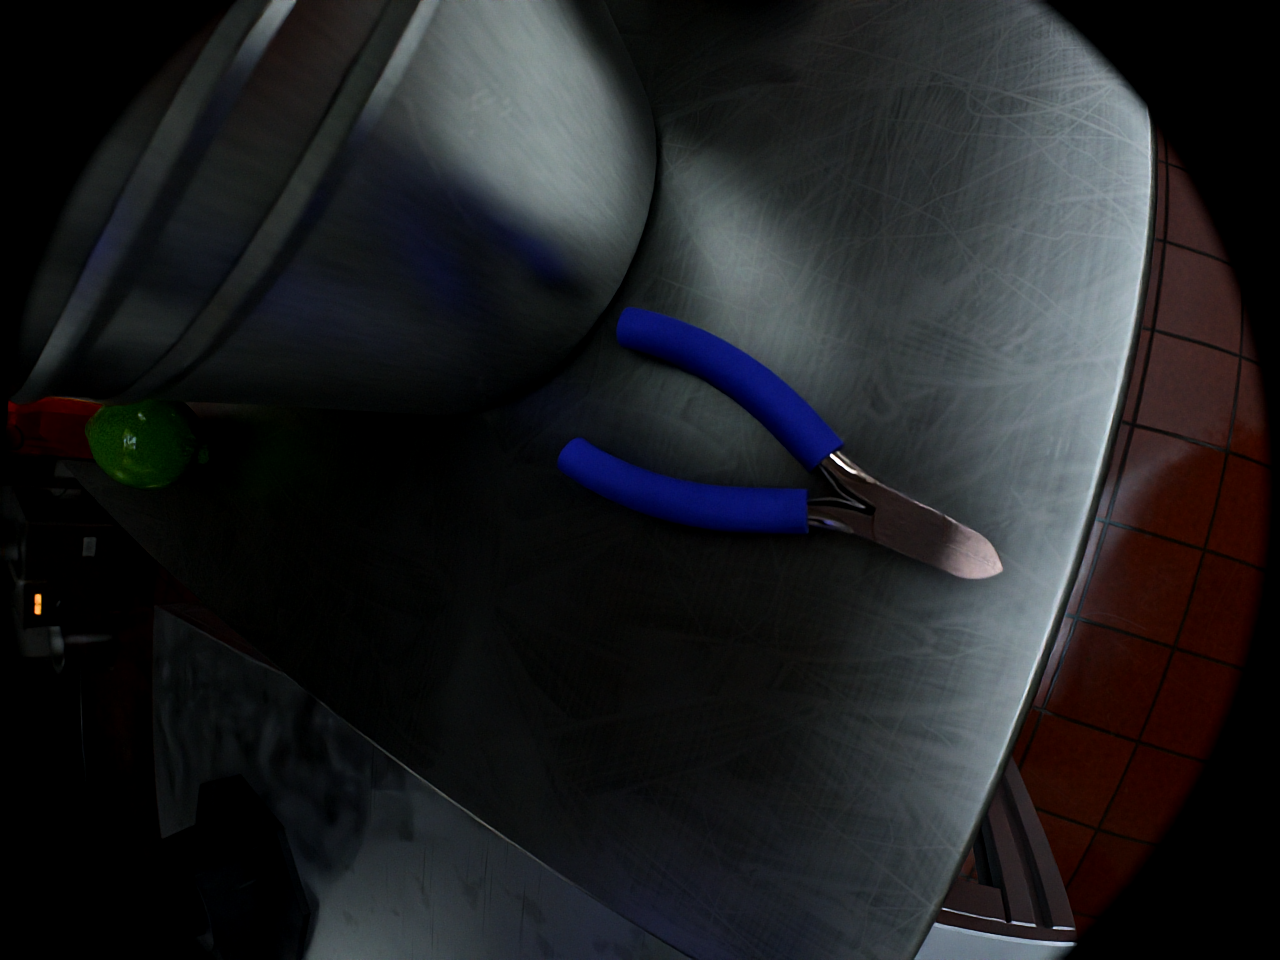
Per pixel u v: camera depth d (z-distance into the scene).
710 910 0.154
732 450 0.160
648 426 0.172
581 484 0.168
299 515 0.247
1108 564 0.770
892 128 0.144
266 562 0.257
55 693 2.359
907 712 0.135
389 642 0.216
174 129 0.060
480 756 0.193
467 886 0.379
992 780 0.126
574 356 0.186
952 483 0.135
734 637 0.156
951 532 0.127
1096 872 0.728
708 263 0.167
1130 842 0.710
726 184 0.165
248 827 0.493
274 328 0.103
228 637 0.555
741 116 0.164
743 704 0.154
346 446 0.235
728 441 0.161
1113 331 0.120
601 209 0.147
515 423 0.195
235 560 0.271
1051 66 0.125
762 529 0.145
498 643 0.192
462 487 0.204
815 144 0.154
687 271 0.169
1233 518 0.688
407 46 0.078
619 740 0.170
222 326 0.092
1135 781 0.722
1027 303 0.129
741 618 0.156
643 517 0.171
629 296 0.178
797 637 0.149
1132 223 0.117
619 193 0.153
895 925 0.131
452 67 0.088
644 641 0.168
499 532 0.195
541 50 0.105
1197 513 0.715
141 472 0.253
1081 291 0.123
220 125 0.065
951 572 0.127
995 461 0.130
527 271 0.137
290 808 0.475
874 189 0.146
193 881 0.418
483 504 0.199
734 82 0.166
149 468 0.254
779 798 0.148
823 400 0.150
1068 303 0.124
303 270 0.094
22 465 1.975
